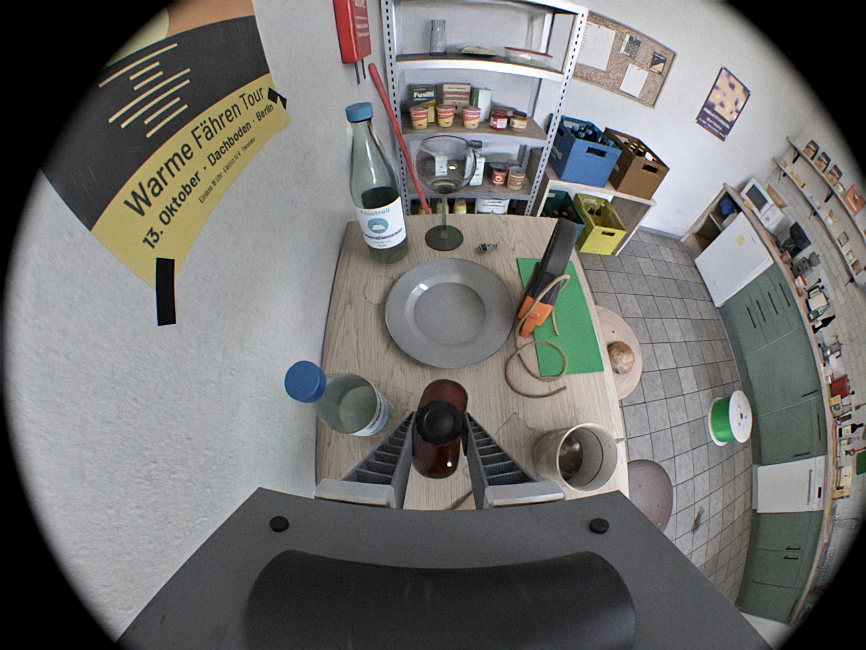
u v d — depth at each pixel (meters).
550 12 0.457
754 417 1.219
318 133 0.322
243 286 0.214
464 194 1.345
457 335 0.420
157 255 0.101
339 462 0.348
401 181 1.229
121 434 0.069
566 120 1.115
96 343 0.056
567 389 0.396
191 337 0.146
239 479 0.182
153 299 0.104
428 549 0.056
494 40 0.681
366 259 0.483
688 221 1.742
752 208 1.014
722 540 0.937
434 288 0.452
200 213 0.137
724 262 1.465
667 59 0.478
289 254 0.304
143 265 0.090
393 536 0.060
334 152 0.406
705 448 1.247
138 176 0.062
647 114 0.923
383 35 0.529
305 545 0.050
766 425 1.042
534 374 0.399
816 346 0.581
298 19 0.120
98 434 0.050
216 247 0.167
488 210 1.643
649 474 0.585
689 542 0.994
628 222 1.565
